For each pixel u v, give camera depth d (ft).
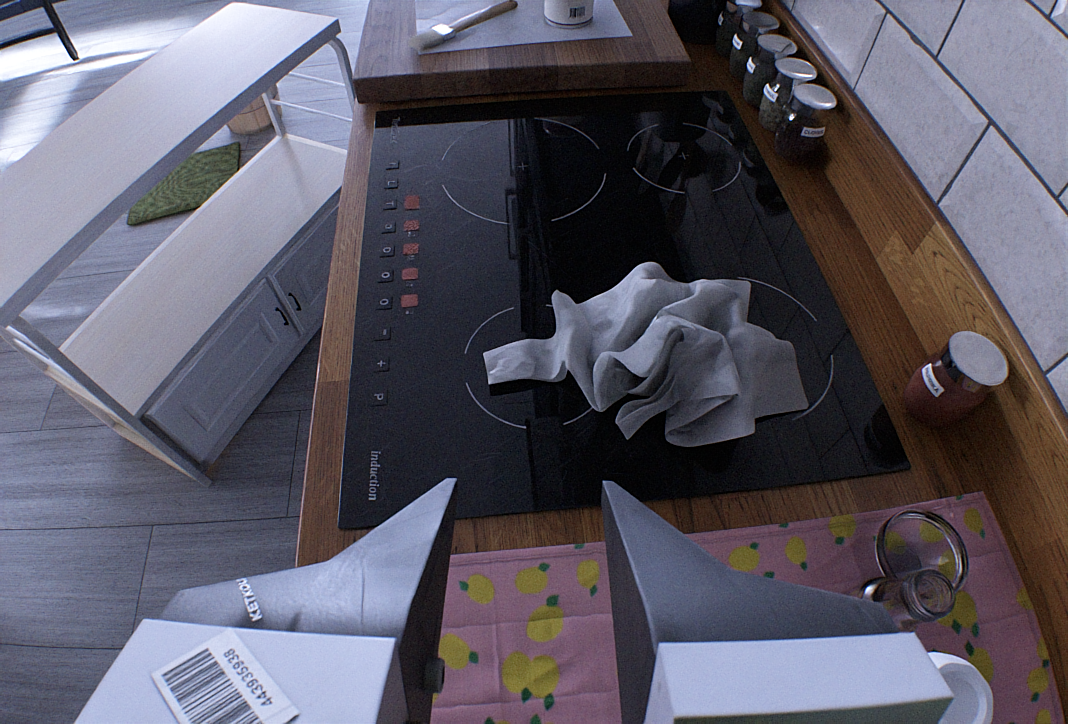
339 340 1.919
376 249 2.129
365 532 1.561
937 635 1.367
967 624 1.377
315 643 0.244
